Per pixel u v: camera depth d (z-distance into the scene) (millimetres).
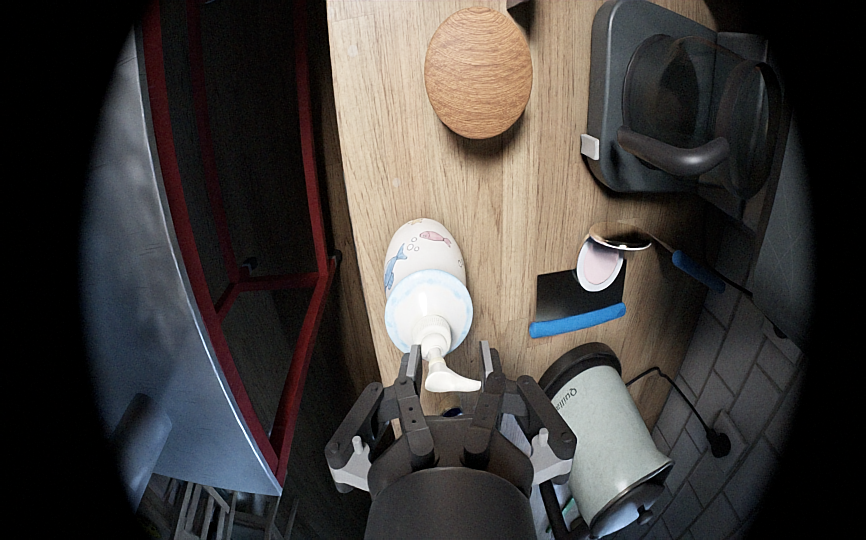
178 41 821
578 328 418
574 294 409
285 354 1491
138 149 236
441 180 328
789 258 104
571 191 353
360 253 348
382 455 145
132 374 355
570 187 350
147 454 328
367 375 1612
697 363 492
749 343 361
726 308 415
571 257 390
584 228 375
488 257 373
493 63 224
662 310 464
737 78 151
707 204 383
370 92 281
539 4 263
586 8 267
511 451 143
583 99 309
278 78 988
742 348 377
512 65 228
